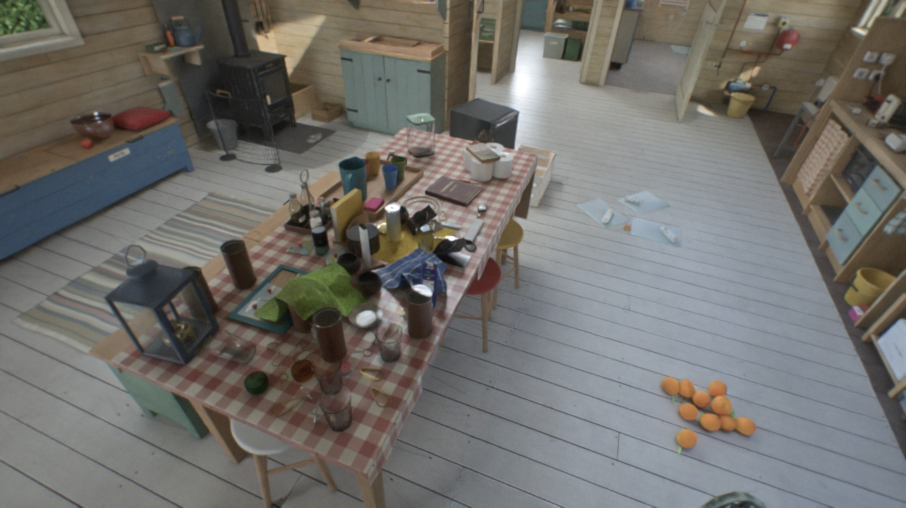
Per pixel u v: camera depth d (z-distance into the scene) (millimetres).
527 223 3195
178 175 3530
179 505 1612
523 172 2244
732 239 3147
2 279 2503
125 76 3282
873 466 1845
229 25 3679
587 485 1732
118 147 2990
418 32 3981
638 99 5560
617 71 6546
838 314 2575
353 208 1693
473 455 1808
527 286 2650
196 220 3035
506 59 6035
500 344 2283
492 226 1842
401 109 4103
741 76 5311
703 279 2775
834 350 2350
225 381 1192
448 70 4105
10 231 2541
